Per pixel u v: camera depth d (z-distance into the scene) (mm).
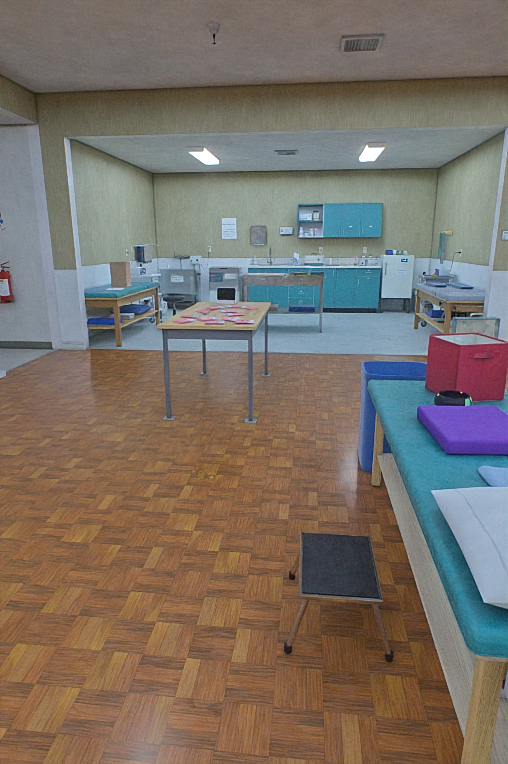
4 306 6493
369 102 5407
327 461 3201
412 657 1693
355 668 1650
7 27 3993
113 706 1518
